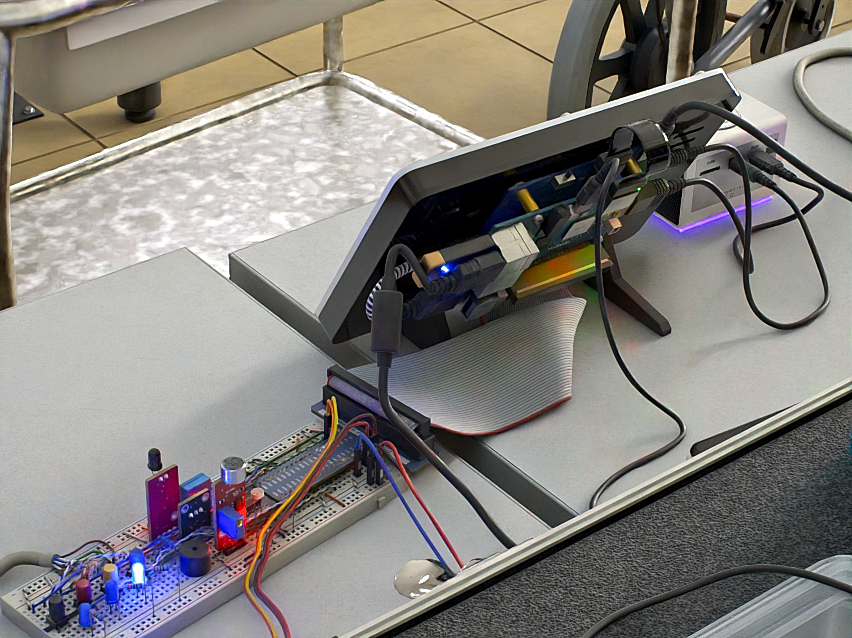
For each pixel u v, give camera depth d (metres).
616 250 0.988
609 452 0.846
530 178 0.844
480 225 0.863
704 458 0.683
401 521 0.803
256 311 0.933
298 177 1.790
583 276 0.892
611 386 0.888
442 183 0.807
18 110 2.701
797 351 0.916
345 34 2.946
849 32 1.216
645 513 0.663
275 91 1.915
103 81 1.273
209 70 2.831
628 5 2.346
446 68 2.857
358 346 0.910
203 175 1.789
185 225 1.713
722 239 1.000
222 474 0.747
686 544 0.650
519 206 0.856
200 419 0.859
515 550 0.637
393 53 2.894
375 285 0.861
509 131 2.696
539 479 0.829
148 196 1.754
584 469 0.836
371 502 0.804
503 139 0.829
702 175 0.988
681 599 0.627
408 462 0.815
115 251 1.674
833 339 0.925
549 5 3.054
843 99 1.138
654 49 2.373
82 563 0.763
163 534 0.771
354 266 0.856
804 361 0.909
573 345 0.915
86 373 0.886
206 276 0.958
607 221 0.892
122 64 1.275
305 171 1.800
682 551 0.647
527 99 2.779
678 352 0.913
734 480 0.680
